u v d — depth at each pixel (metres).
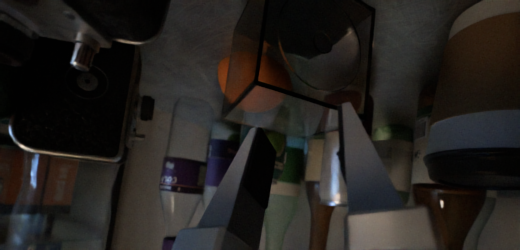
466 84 0.133
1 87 0.146
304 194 0.577
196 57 0.247
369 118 0.263
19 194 0.750
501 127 0.118
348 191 0.067
